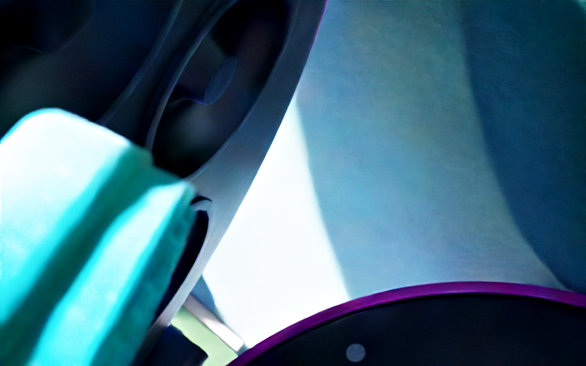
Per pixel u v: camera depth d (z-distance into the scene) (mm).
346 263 336
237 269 418
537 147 214
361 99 244
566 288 255
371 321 256
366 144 261
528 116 207
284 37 185
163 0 126
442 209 263
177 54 141
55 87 124
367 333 254
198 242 227
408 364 245
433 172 250
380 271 323
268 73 191
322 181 296
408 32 210
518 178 228
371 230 302
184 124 186
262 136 223
